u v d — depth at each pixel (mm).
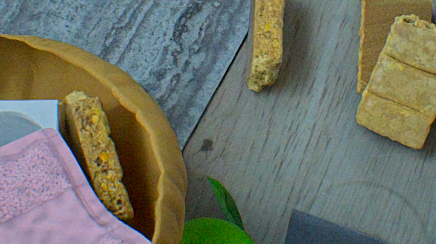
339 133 695
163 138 560
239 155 683
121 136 632
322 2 744
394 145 693
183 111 693
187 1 734
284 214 665
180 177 554
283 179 677
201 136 688
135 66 707
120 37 717
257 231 659
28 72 638
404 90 675
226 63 712
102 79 580
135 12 727
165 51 714
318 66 719
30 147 569
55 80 639
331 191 675
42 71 637
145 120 562
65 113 601
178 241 554
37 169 560
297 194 672
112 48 712
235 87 707
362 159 687
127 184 633
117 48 712
